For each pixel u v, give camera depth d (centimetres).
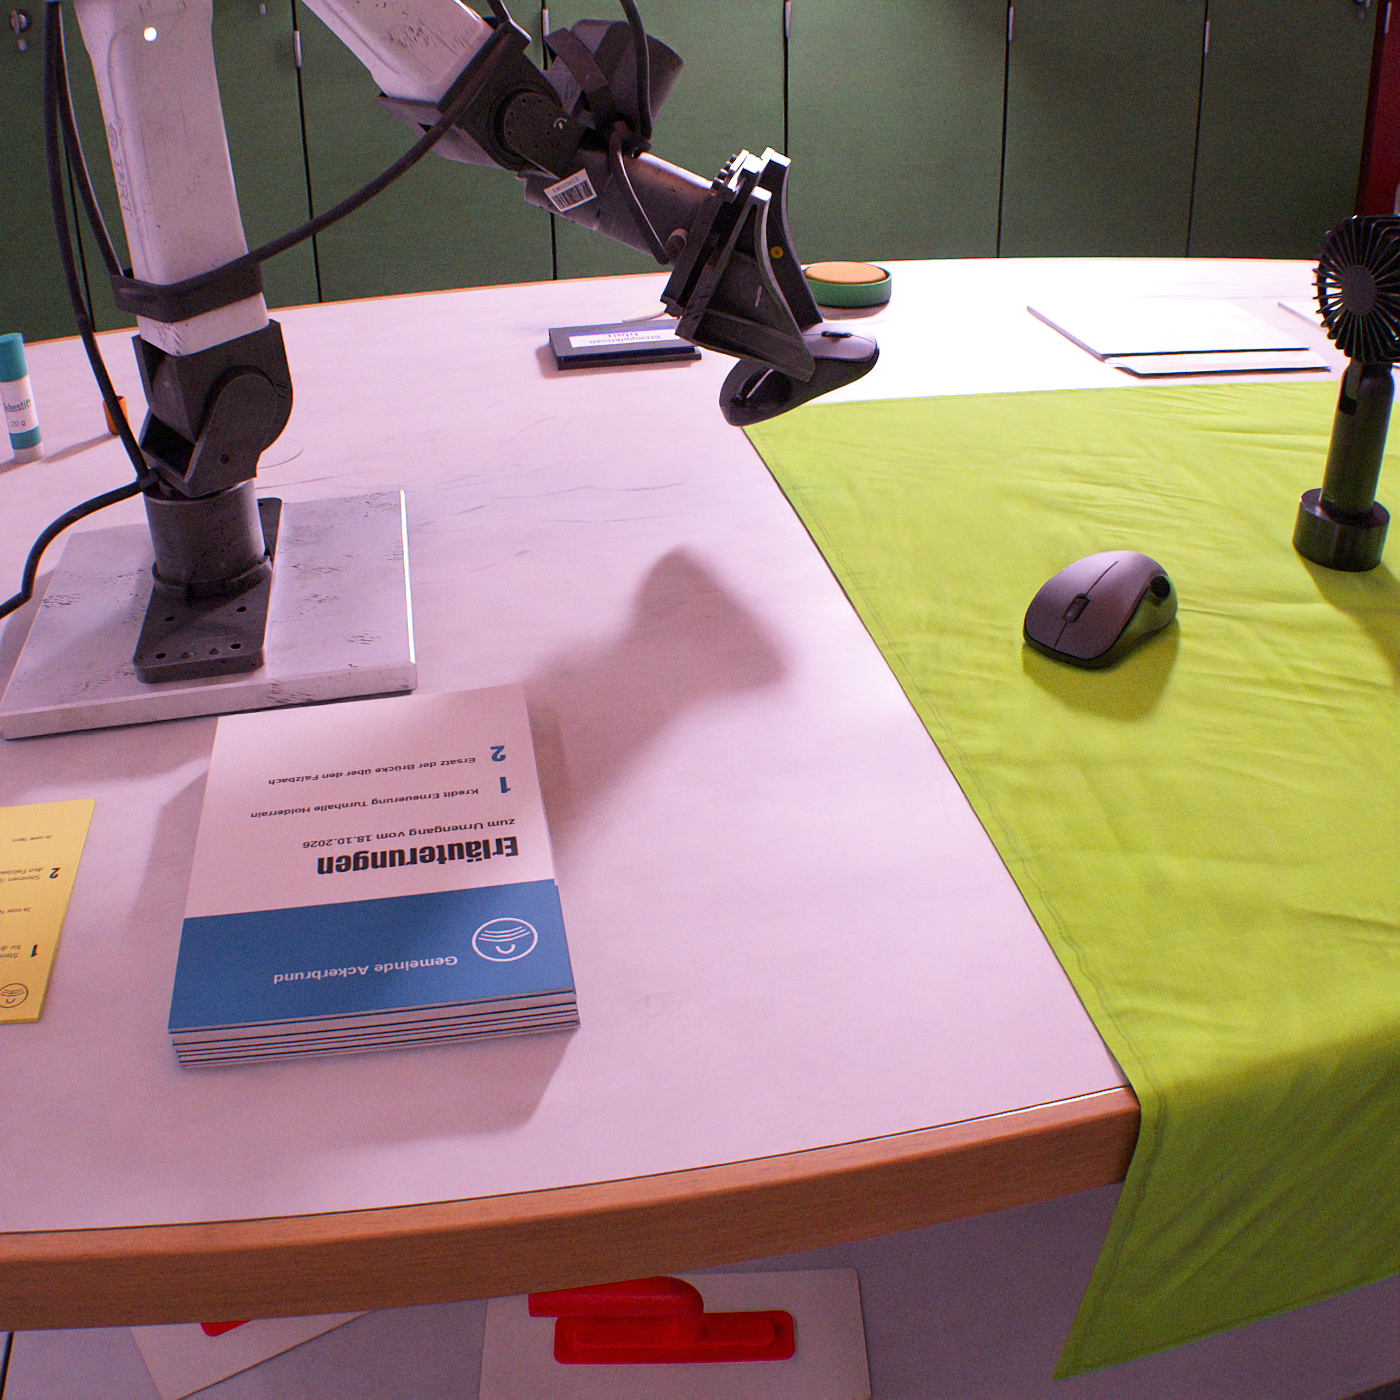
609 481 91.7
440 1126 45.2
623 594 77.9
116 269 66.8
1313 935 52.1
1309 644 72.1
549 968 49.3
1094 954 51.9
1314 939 51.9
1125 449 96.1
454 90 69.1
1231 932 52.6
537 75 72.5
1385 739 64.0
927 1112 45.5
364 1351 92.2
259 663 67.9
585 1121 45.5
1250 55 227.7
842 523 85.3
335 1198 42.3
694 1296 90.0
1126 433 98.9
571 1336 93.5
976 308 126.7
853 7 212.9
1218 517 86.1
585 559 81.8
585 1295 88.7
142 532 82.5
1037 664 70.6
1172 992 49.9
